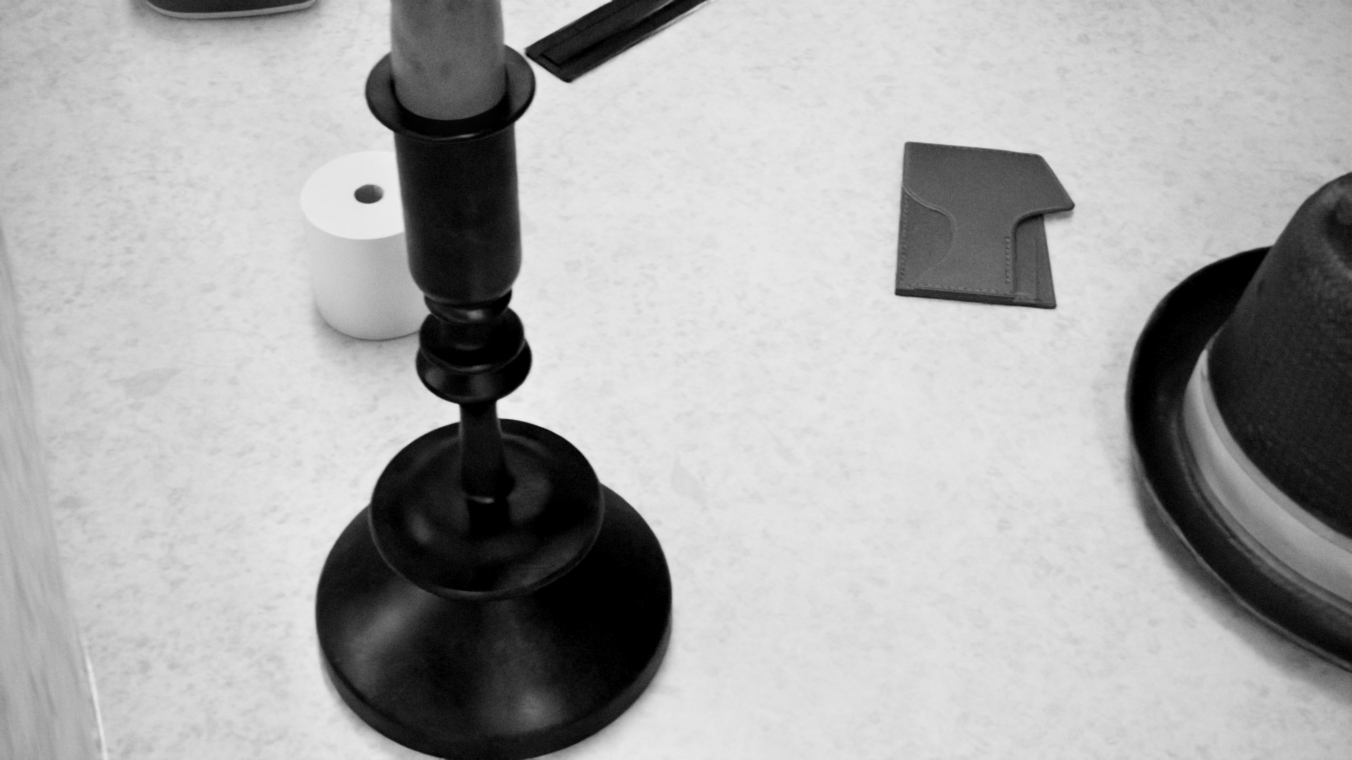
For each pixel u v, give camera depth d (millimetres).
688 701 696
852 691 700
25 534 720
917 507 761
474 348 607
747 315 833
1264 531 736
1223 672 708
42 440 776
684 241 865
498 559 653
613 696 680
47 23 970
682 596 729
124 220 869
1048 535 752
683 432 786
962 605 728
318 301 824
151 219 870
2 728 631
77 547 740
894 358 817
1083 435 788
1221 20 987
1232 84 950
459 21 513
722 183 893
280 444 778
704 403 797
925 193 882
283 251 857
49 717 661
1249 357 734
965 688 702
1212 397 760
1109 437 788
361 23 974
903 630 719
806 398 800
